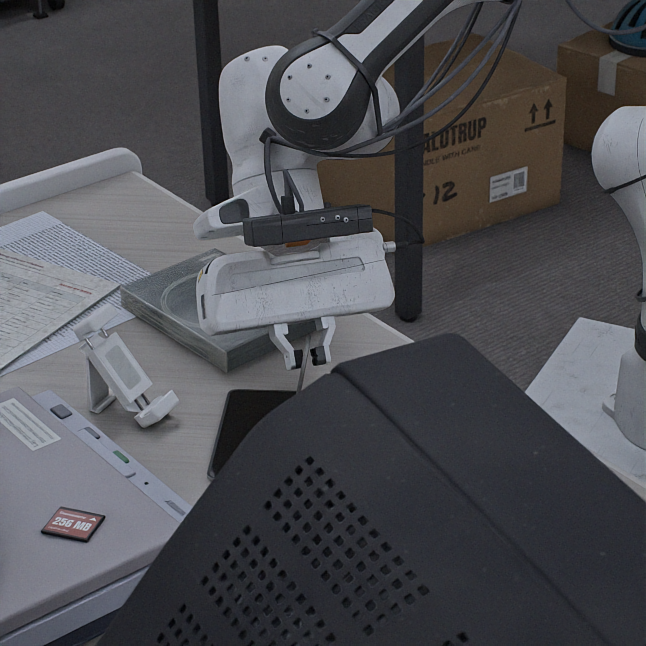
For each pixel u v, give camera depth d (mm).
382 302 1657
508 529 772
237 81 1632
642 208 1767
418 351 912
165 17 4713
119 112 4122
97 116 4103
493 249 3443
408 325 3182
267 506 840
